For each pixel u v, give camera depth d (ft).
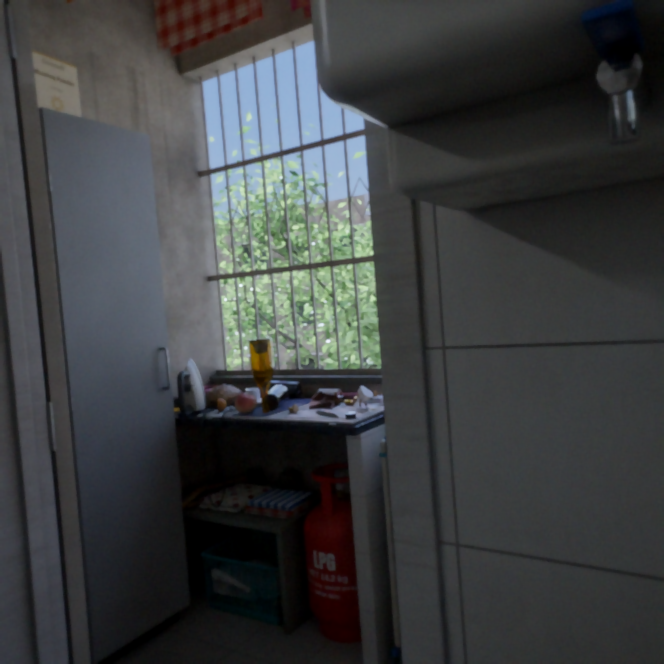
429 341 1.964
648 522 1.655
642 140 1.189
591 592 1.751
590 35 0.981
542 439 1.791
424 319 1.967
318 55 1.253
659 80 1.158
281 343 33.762
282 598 7.571
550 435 1.778
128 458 7.336
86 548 6.818
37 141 4.002
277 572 8.734
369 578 6.684
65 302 6.714
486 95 1.292
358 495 6.679
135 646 7.563
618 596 1.712
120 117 8.614
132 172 7.564
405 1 1.129
